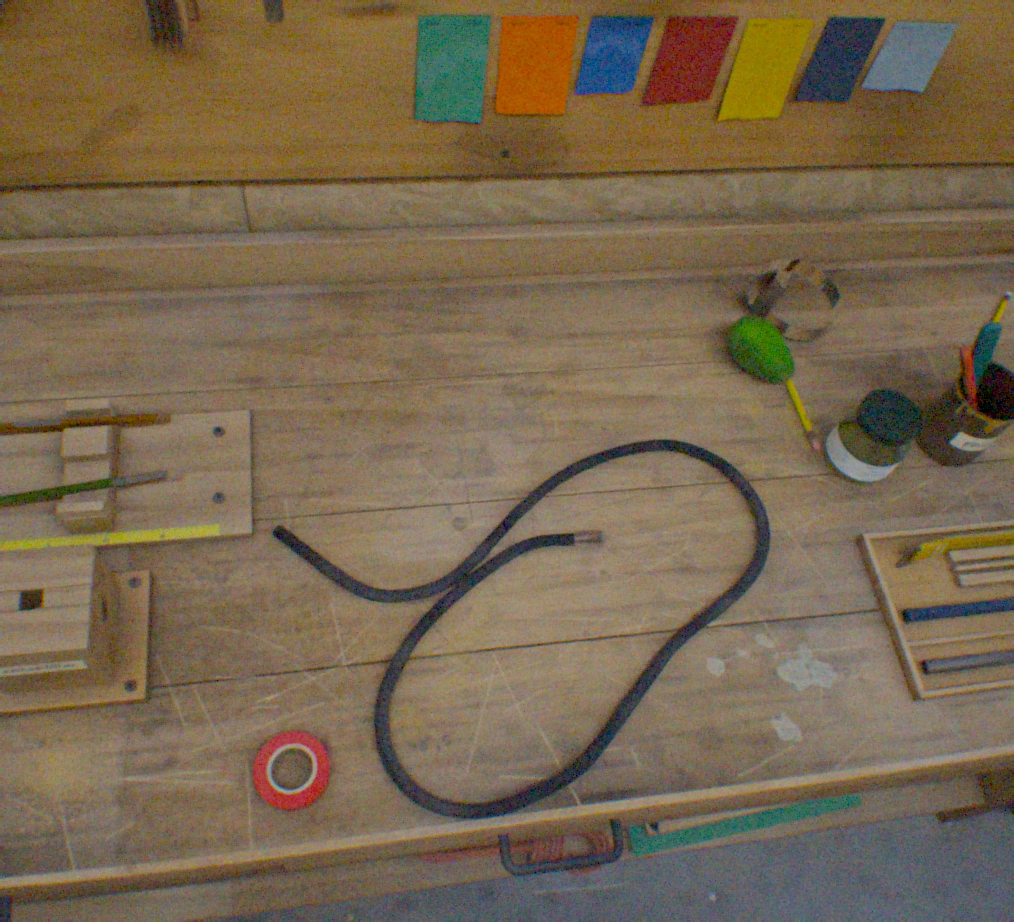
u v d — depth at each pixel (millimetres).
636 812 879
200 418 992
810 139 1026
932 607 968
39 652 760
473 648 914
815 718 915
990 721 932
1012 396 1034
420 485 994
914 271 1222
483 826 836
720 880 1682
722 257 1175
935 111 1016
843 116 1004
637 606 953
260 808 823
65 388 1007
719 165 1040
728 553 994
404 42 854
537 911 1626
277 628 903
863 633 965
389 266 1101
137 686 848
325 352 1065
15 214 984
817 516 1027
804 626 961
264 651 891
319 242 1053
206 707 861
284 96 884
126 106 869
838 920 1667
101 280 1056
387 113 917
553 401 1065
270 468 986
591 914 1633
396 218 1066
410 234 1071
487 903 1624
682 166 1033
